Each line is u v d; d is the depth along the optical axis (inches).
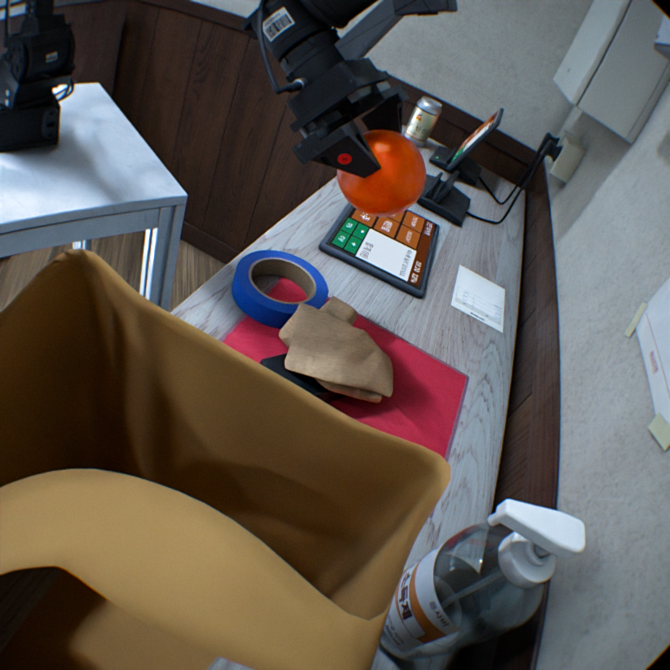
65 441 11.47
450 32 45.41
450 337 24.76
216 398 8.84
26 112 22.20
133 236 73.40
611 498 11.13
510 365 24.87
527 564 9.11
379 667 12.11
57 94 29.58
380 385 18.59
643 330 13.74
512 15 41.70
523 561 9.14
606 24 20.27
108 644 10.23
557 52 42.05
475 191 42.56
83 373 10.73
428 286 27.58
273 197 66.06
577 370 17.44
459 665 13.00
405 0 11.81
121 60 61.96
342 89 13.13
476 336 25.67
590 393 15.47
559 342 20.68
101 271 8.53
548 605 10.90
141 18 56.90
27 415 9.04
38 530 5.65
